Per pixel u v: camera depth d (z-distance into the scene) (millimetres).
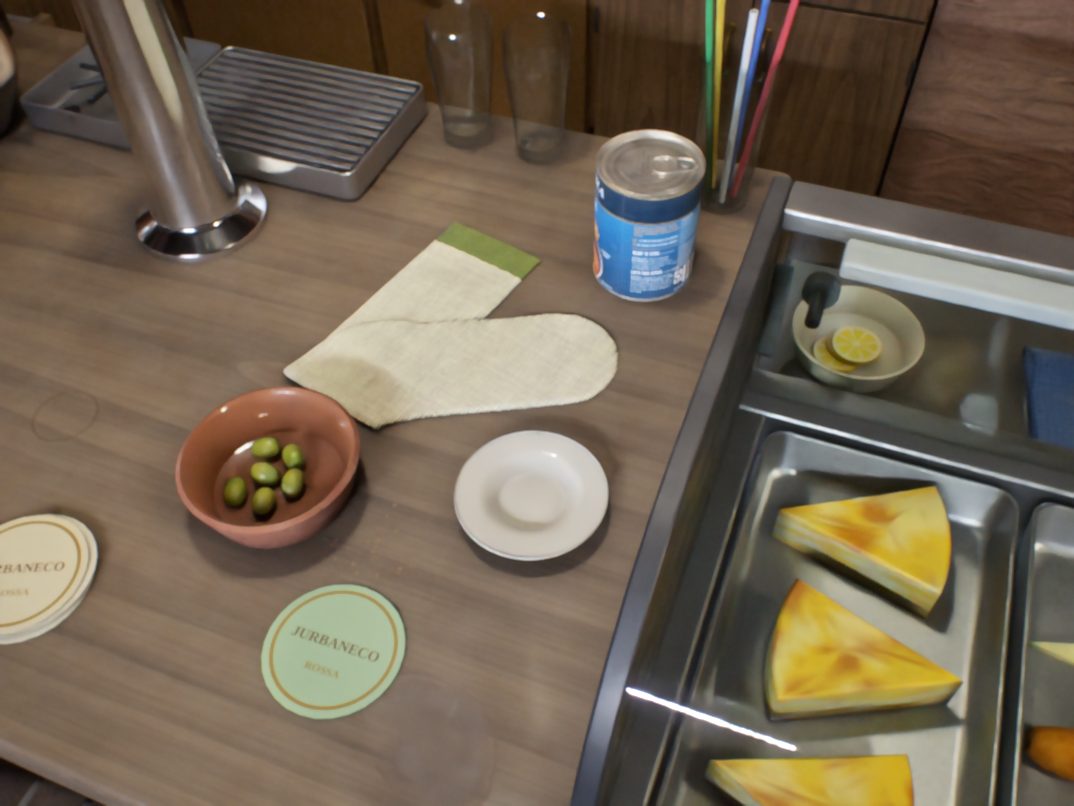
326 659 616
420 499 696
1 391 777
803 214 529
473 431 736
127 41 733
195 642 628
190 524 688
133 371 787
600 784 410
